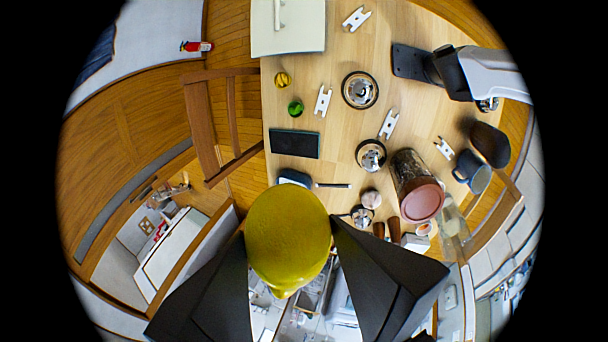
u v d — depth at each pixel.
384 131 0.284
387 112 0.263
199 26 0.611
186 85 0.279
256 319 2.763
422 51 0.144
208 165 0.485
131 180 0.596
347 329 1.423
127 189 0.566
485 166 0.151
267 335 2.521
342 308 1.265
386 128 0.278
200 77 0.301
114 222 0.436
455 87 0.094
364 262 0.056
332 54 0.231
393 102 0.245
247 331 0.056
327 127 0.336
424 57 0.147
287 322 1.530
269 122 0.378
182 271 1.145
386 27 0.152
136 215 2.436
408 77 0.193
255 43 0.195
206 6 0.504
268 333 2.568
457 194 0.276
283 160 0.438
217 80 1.012
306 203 0.081
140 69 0.373
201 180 2.085
